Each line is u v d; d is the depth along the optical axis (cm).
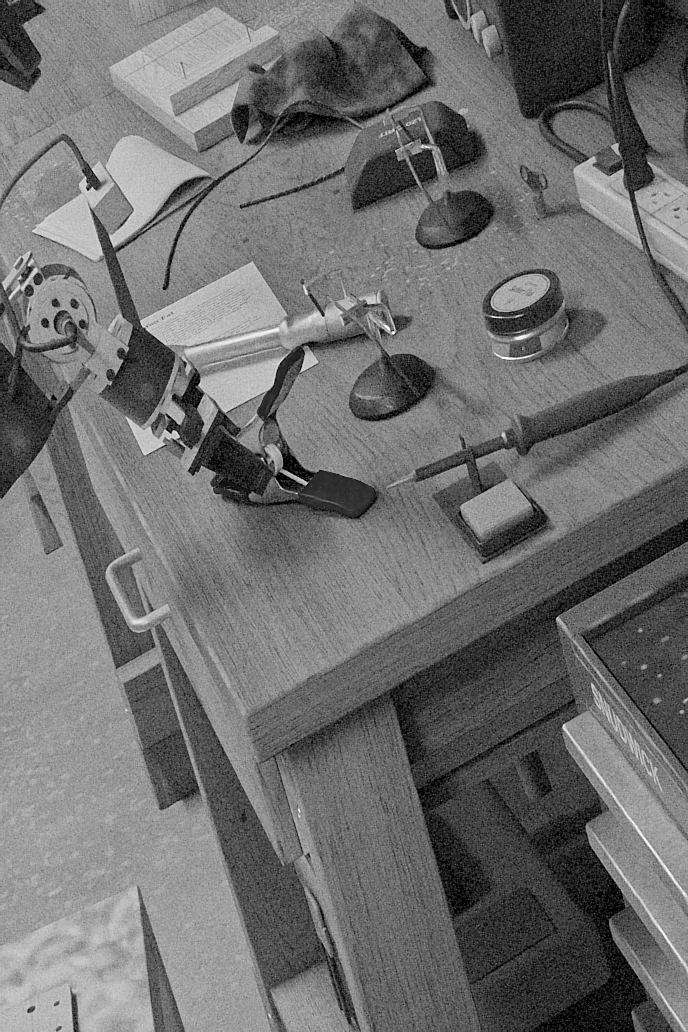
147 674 368.0
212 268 263.1
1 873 380.7
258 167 278.3
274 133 283.8
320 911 283.8
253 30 309.1
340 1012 295.3
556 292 226.5
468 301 239.1
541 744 221.1
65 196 290.4
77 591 435.0
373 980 213.2
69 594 435.2
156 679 368.6
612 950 287.7
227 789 293.9
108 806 384.4
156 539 225.5
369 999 213.6
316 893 284.1
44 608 434.5
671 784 182.0
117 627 368.8
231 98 289.6
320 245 258.6
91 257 274.6
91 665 415.8
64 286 214.8
